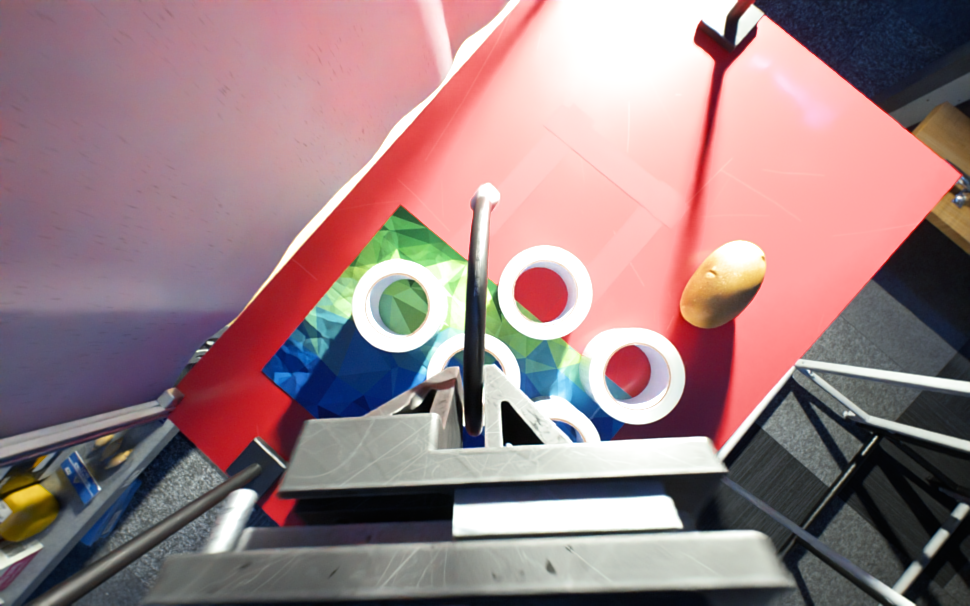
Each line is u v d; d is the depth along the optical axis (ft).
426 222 1.620
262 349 1.625
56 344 1.031
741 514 4.294
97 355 1.194
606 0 1.625
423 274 1.451
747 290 1.365
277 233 1.508
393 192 1.629
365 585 0.190
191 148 0.958
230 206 1.210
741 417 1.552
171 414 1.629
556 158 1.610
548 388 1.579
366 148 1.549
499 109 1.625
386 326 1.609
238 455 1.614
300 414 1.611
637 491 0.223
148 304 1.175
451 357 1.596
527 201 1.609
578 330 1.585
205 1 0.752
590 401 1.571
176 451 4.526
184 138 0.924
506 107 1.625
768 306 1.563
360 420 0.269
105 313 1.066
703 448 0.232
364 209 1.630
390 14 1.144
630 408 1.410
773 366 1.555
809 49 4.436
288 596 0.189
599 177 1.602
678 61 1.607
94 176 0.829
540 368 1.582
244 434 1.616
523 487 0.230
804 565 4.255
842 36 4.428
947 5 4.401
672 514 0.211
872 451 3.990
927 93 3.720
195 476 4.509
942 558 4.210
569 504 0.220
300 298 1.627
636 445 0.237
